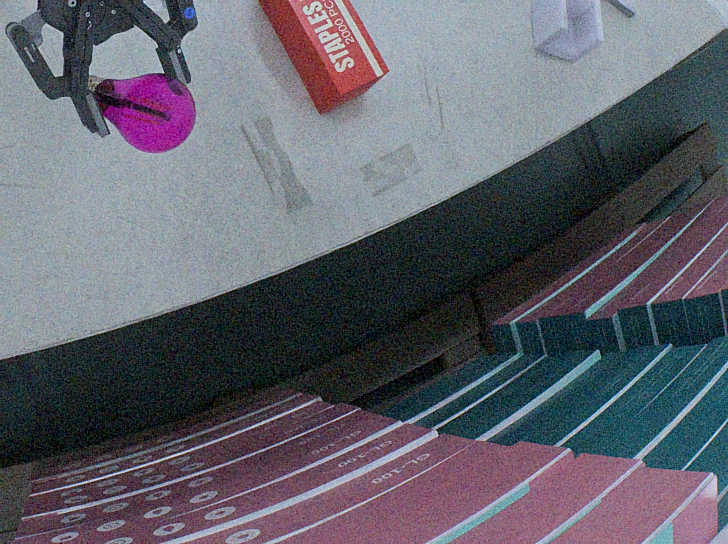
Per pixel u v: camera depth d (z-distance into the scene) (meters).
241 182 0.709
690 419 0.396
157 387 1.243
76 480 0.932
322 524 0.472
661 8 0.826
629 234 1.169
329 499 0.530
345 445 0.665
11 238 0.678
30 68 0.464
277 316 1.308
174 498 0.692
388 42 0.782
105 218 0.690
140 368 1.260
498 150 0.727
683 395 0.450
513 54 0.781
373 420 0.716
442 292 1.322
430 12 0.802
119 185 0.705
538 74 0.770
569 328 0.904
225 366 1.263
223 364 1.265
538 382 0.789
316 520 0.487
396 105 0.749
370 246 1.371
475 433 0.738
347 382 1.130
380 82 0.760
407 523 0.384
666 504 0.205
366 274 1.345
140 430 1.203
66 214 0.690
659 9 0.825
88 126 0.491
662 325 0.668
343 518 0.467
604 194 1.411
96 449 1.075
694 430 0.371
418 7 0.804
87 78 0.479
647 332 0.698
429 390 1.083
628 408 0.526
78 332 0.639
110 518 0.675
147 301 0.655
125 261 0.672
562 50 0.766
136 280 0.664
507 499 0.341
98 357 1.268
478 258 1.353
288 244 0.681
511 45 0.787
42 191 0.699
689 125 1.493
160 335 1.290
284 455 0.736
